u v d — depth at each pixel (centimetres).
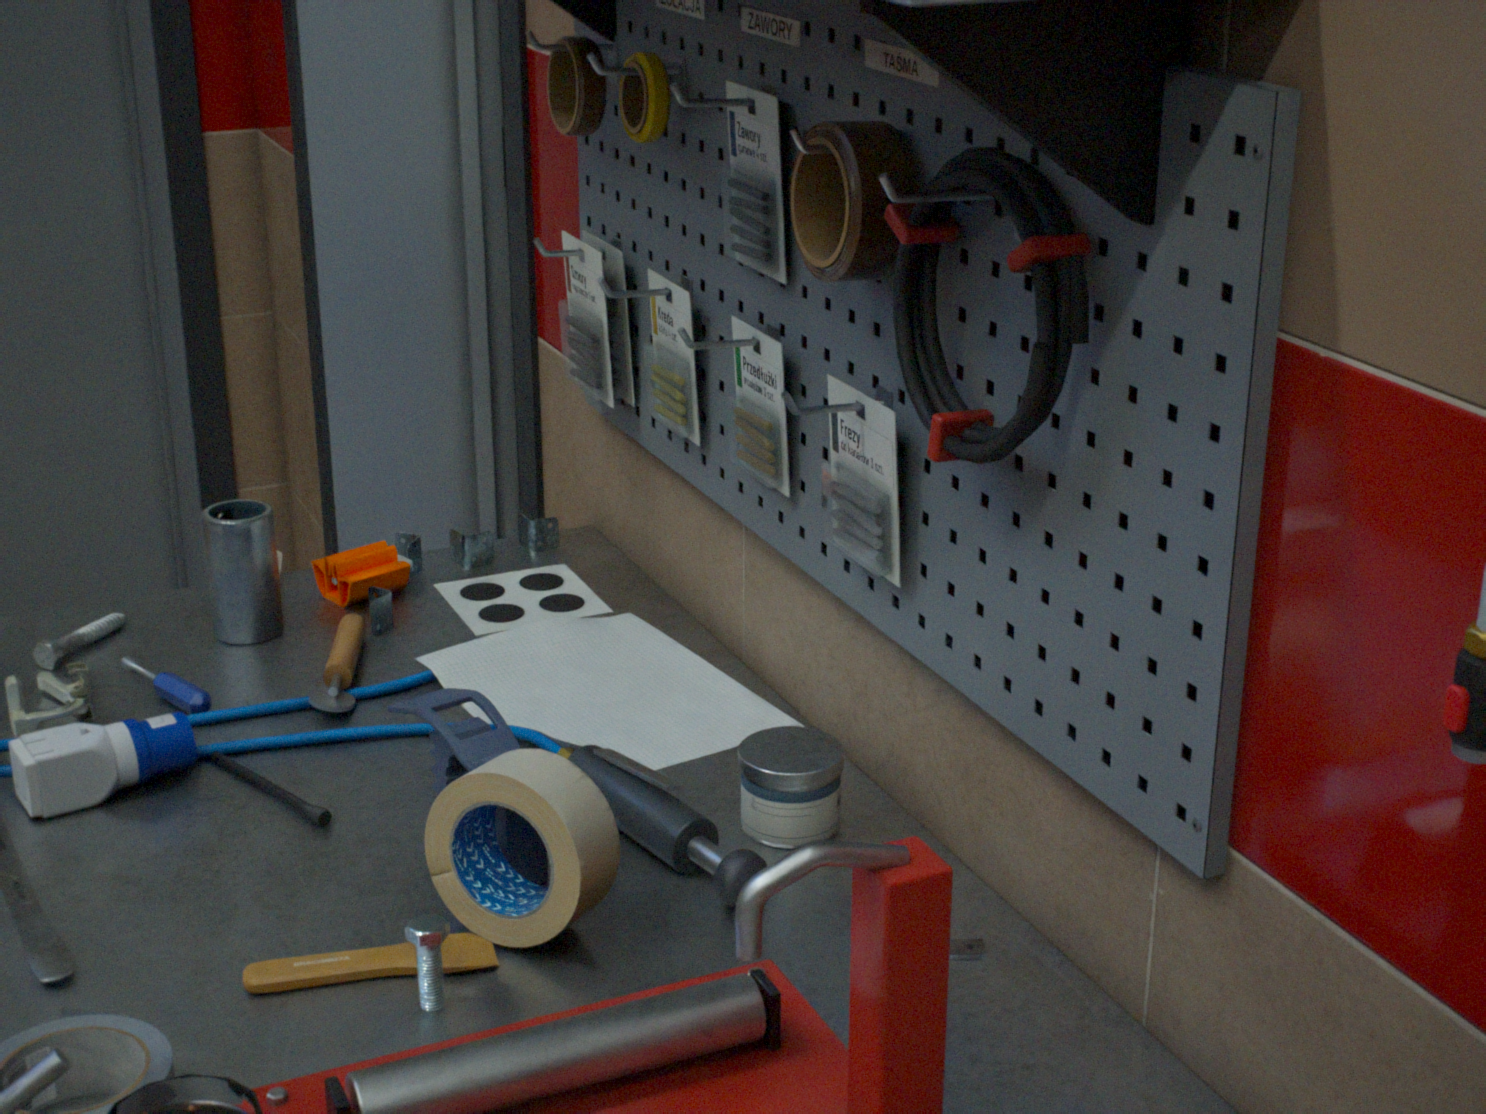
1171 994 125.1
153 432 368.0
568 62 182.8
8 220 345.8
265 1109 117.3
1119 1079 123.2
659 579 195.0
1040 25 105.1
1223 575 111.3
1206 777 115.6
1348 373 101.9
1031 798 137.0
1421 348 96.9
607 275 186.7
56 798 152.5
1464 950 100.6
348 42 299.0
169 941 137.3
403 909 141.1
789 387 158.3
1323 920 110.4
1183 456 113.0
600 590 193.9
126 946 136.8
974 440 126.0
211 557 179.9
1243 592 111.4
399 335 317.0
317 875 145.3
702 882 144.4
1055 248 115.4
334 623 186.7
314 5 295.2
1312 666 107.9
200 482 347.1
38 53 339.0
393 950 134.3
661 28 170.4
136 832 151.0
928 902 106.9
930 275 131.1
